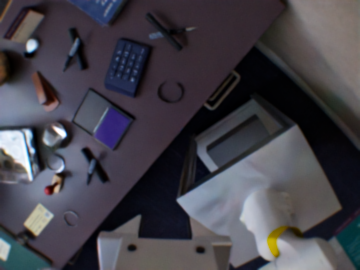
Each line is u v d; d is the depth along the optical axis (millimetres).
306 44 775
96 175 752
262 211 766
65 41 651
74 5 621
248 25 595
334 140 1538
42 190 792
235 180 858
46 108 706
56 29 643
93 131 711
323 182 828
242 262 954
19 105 717
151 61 645
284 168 828
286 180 839
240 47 612
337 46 586
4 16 645
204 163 1672
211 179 865
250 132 1328
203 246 174
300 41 798
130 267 148
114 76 645
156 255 161
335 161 1575
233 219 901
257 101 1288
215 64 631
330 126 1516
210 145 1437
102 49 648
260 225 721
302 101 1496
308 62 941
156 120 686
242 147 1355
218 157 1384
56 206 803
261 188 856
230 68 629
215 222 911
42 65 675
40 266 879
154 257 159
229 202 883
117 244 188
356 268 1370
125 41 625
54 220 822
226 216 900
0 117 736
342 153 1554
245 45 610
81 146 731
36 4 628
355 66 593
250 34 601
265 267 575
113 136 698
